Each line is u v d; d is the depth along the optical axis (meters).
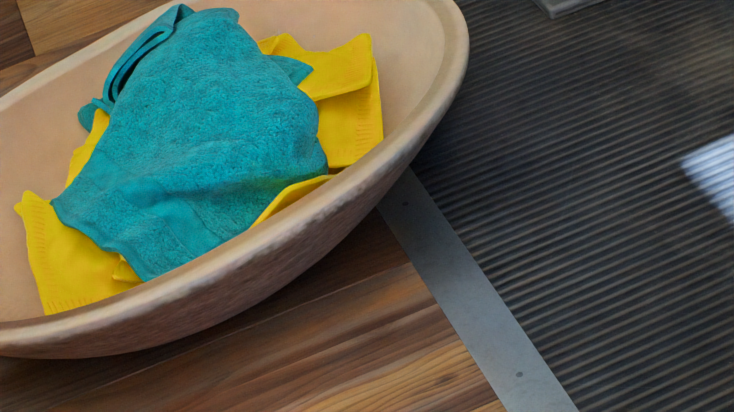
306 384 1.003
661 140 1.123
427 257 1.072
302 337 1.037
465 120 1.184
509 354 0.987
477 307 1.025
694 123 1.131
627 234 1.054
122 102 1.060
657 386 0.944
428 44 1.113
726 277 1.004
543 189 1.106
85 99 1.161
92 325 0.927
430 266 1.064
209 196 1.011
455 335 1.012
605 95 1.176
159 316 0.951
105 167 1.045
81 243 0.993
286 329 1.045
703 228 1.044
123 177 1.030
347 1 1.178
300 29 1.194
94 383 1.039
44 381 1.049
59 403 1.031
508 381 0.970
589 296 1.015
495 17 1.283
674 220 1.055
